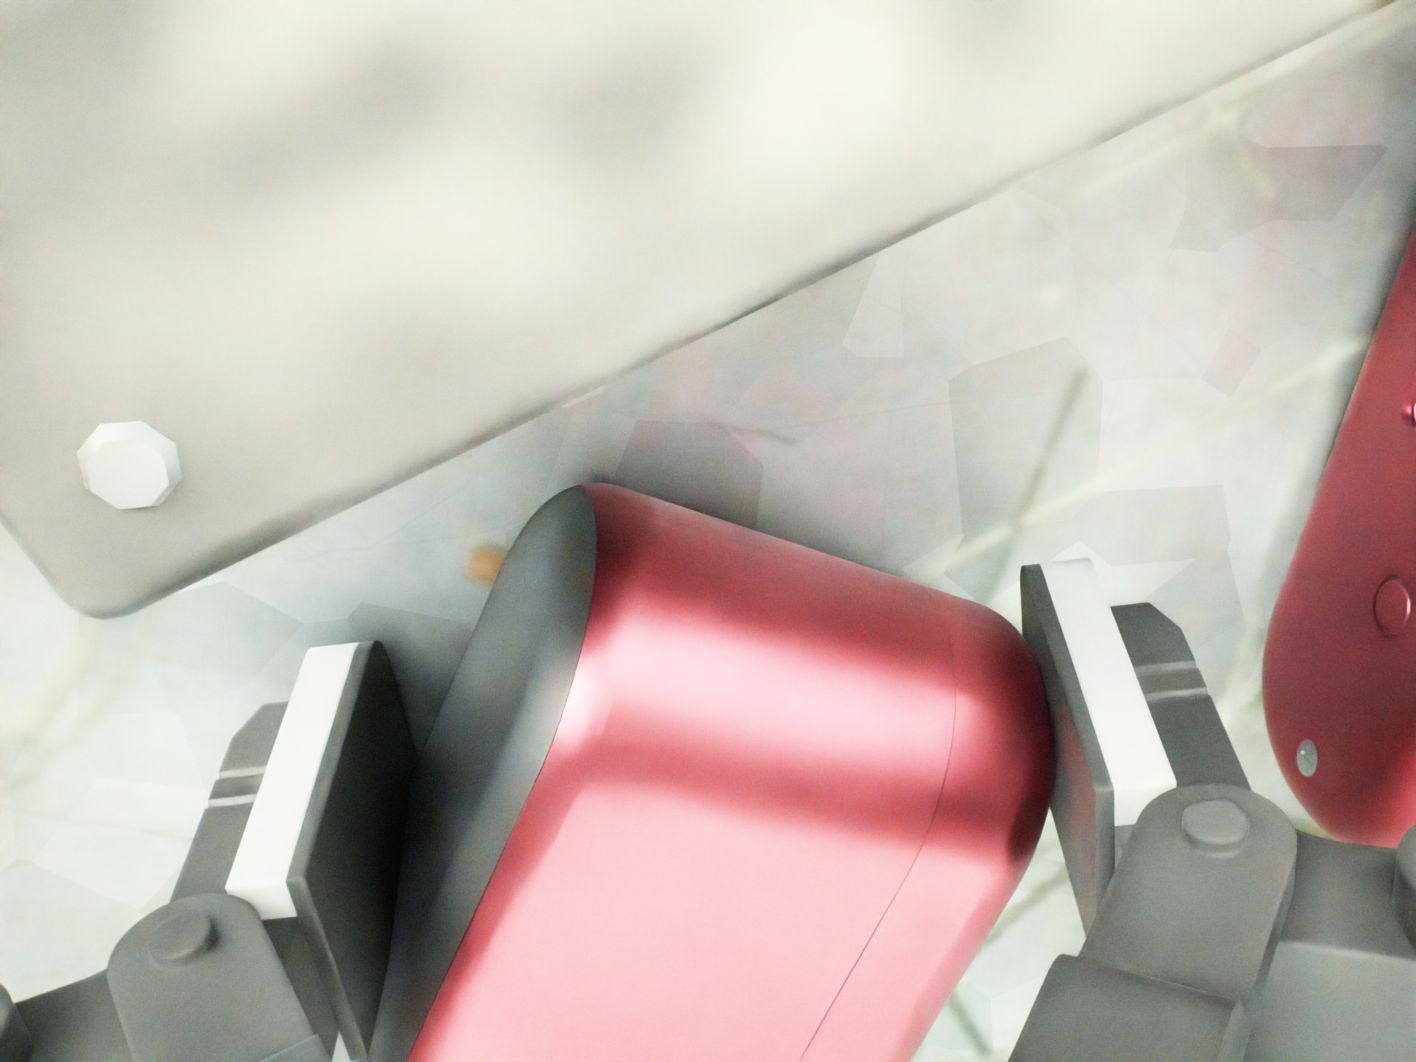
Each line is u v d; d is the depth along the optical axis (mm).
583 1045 152
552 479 169
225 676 173
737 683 142
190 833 181
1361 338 179
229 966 127
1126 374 175
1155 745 138
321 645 173
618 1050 153
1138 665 154
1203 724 146
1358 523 172
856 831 147
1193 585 190
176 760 176
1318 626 177
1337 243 173
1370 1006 124
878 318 167
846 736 145
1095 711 143
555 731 138
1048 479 180
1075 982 110
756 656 144
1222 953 117
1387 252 174
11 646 167
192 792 178
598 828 141
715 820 143
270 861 139
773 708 143
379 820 160
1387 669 165
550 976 148
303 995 138
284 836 141
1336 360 179
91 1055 128
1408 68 165
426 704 179
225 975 127
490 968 146
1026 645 163
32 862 179
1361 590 170
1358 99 166
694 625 142
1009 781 151
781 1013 155
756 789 143
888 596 157
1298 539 190
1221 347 176
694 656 141
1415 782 160
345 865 148
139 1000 125
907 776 147
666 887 145
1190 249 170
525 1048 151
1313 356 179
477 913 144
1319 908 126
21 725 171
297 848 140
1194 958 117
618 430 168
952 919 153
